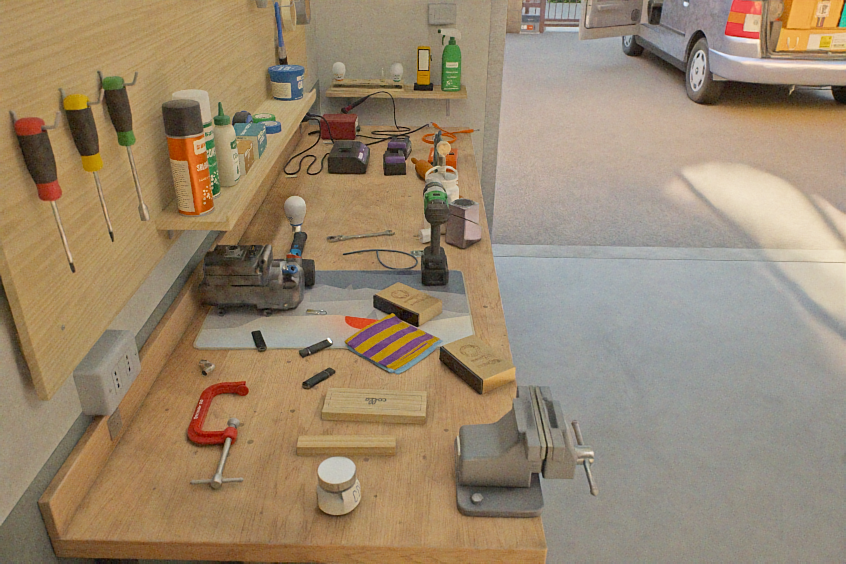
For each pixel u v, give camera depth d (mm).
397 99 3301
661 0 8853
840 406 2691
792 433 2545
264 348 1376
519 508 1002
